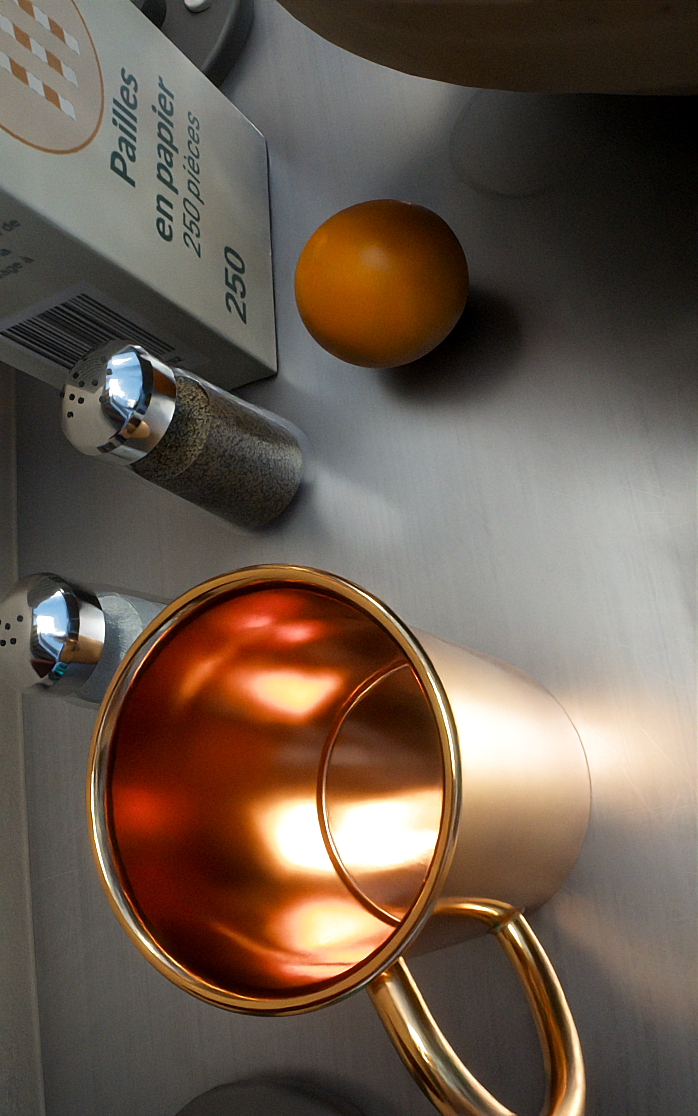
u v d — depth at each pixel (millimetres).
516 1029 245
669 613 246
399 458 299
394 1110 258
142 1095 303
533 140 296
